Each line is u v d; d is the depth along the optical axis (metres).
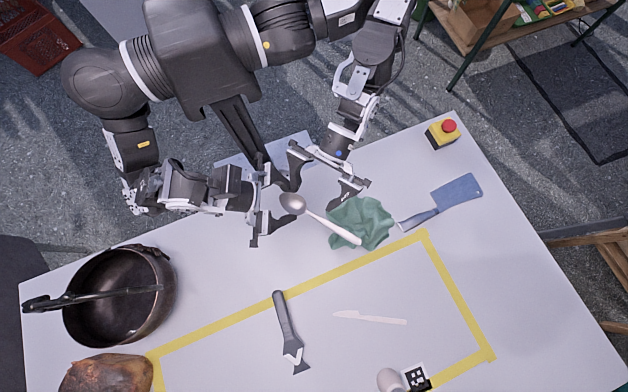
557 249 1.496
